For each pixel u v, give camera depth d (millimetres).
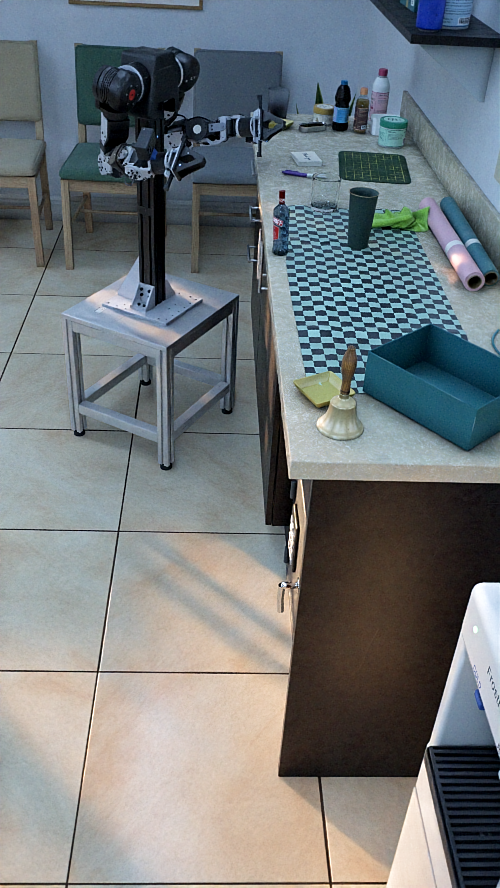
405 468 1405
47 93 4237
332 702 1771
